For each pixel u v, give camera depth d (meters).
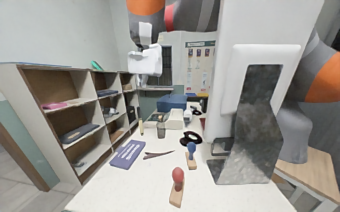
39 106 0.724
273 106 0.195
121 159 0.281
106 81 1.637
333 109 1.043
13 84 0.676
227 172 0.207
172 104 0.640
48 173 0.999
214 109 0.206
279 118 0.455
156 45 0.270
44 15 0.926
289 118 0.431
